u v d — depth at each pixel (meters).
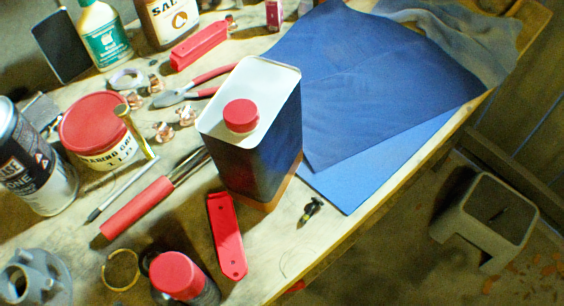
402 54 0.650
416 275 1.339
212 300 0.426
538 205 1.325
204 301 0.405
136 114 0.622
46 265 0.445
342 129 0.589
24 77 0.645
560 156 1.139
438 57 0.674
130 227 0.518
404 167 0.559
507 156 1.350
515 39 0.700
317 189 0.540
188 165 0.544
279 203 0.534
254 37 0.708
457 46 0.684
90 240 0.507
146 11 0.605
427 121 0.596
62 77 0.649
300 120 0.465
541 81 1.026
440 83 0.636
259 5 0.763
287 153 0.471
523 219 1.202
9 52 0.580
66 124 0.525
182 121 0.599
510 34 0.677
